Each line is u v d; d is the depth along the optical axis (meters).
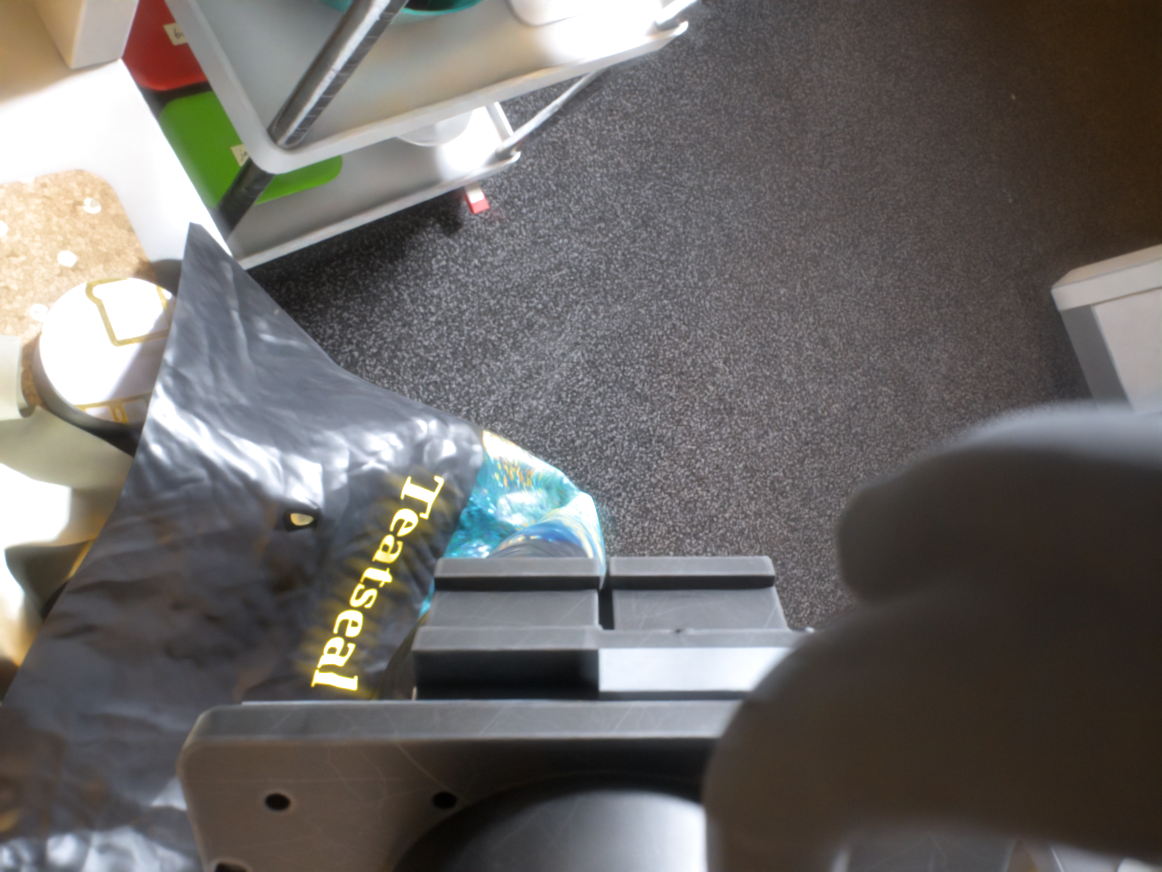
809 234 1.817
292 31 0.749
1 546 0.318
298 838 0.113
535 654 0.121
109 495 0.361
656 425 1.540
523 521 0.480
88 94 0.424
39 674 0.337
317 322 1.232
